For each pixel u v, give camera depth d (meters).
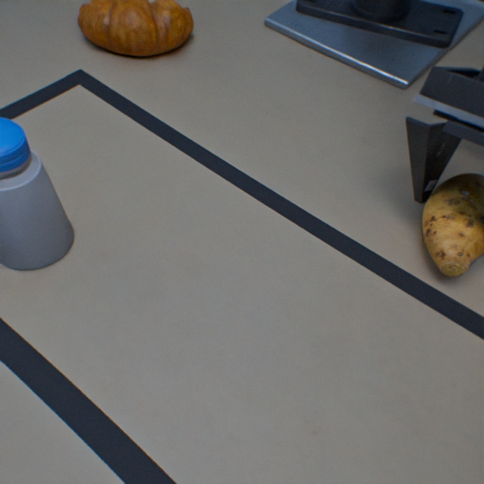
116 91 0.548
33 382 0.347
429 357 0.377
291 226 0.447
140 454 0.323
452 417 0.351
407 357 0.376
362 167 0.499
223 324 0.382
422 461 0.333
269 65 0.596
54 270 0.403
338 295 0.405
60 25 0.614
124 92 0.548
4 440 0.325
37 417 0.334
